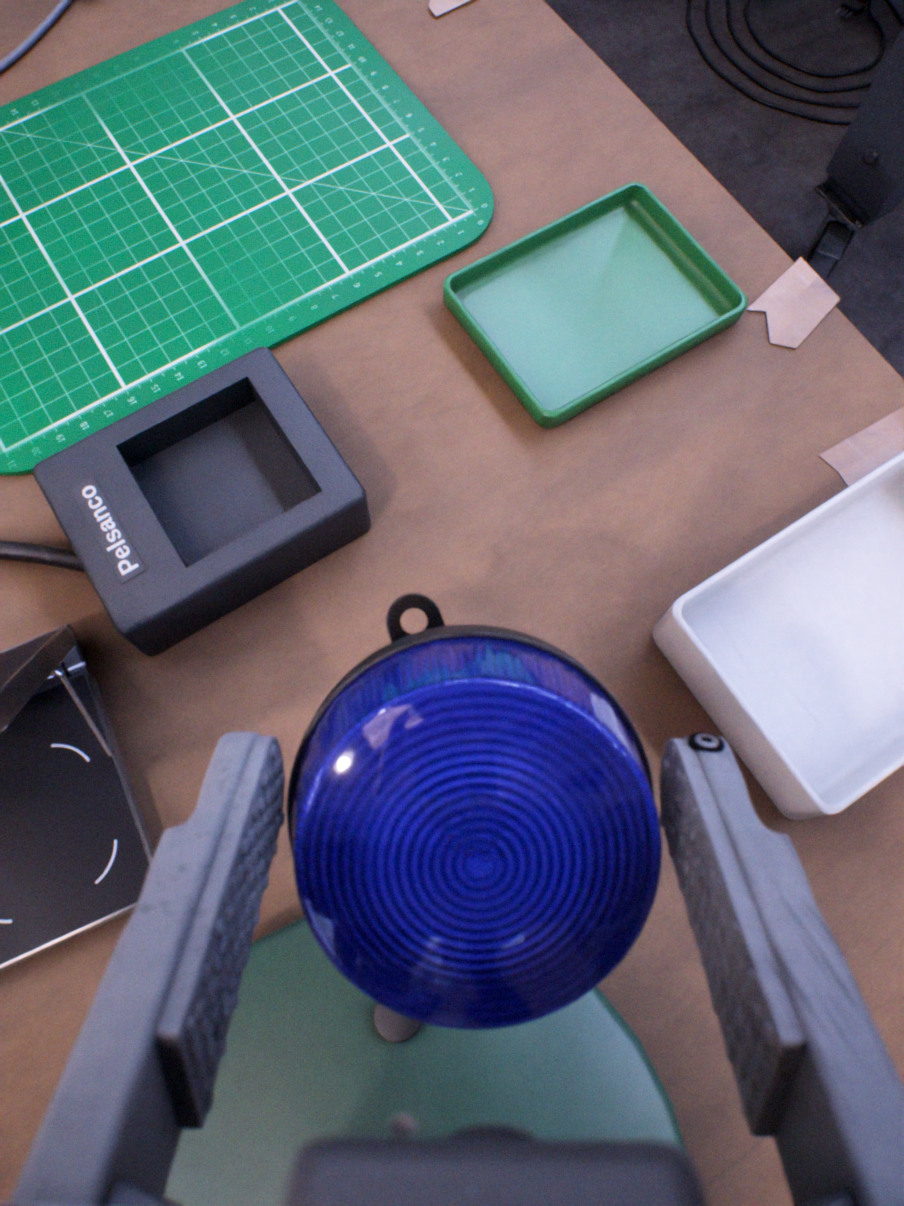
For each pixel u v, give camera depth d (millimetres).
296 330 335
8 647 295
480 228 353
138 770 283
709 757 157
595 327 339
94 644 296
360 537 311
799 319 343
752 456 324
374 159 364
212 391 295
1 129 367
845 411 331
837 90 1386
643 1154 64
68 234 349
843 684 293
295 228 351
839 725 288
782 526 315
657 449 324
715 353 338
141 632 272
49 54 387
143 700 290
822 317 344
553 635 300
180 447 306
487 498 316
